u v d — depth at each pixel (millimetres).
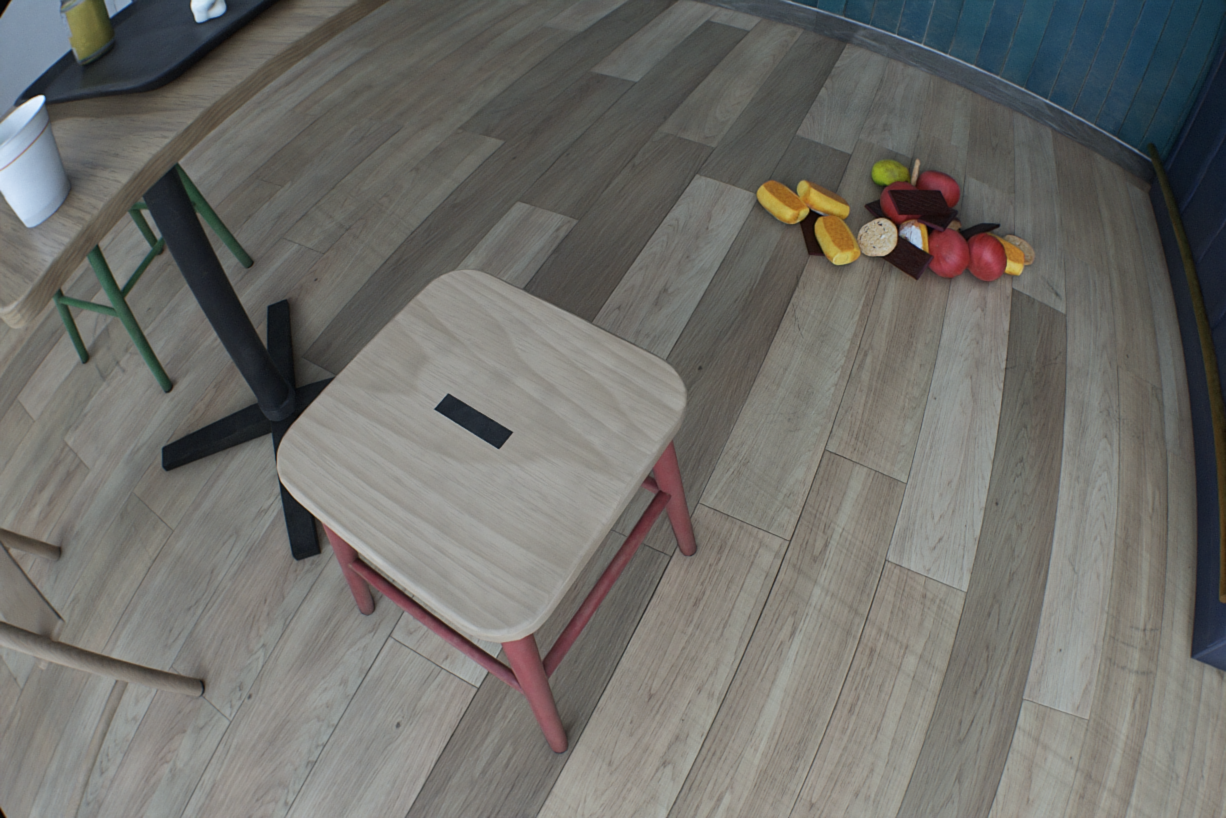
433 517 566
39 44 1368
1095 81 1636
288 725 839
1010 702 893
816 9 1993
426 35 1990
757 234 1435
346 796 790
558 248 1386
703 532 1054
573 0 2152
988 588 1005
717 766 854
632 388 648
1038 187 1661
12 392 1133
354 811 779
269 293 1305
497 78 1794
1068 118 1825
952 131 1775
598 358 666
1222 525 855
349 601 960
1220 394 1003
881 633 966
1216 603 879
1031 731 862
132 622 888
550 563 549
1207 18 1181
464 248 1381
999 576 1016
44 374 1168
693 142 1622
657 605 987
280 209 1462
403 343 668
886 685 919
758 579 1014
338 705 867
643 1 2159
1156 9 1292
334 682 886
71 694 787
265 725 833
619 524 1057
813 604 992
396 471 589
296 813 763
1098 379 1268
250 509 1031
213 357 1207
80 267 1372
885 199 1425
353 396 631
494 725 874
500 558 549
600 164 1554
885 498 1096
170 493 1033
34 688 771
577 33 1977
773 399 1198
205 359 1204
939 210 1387
